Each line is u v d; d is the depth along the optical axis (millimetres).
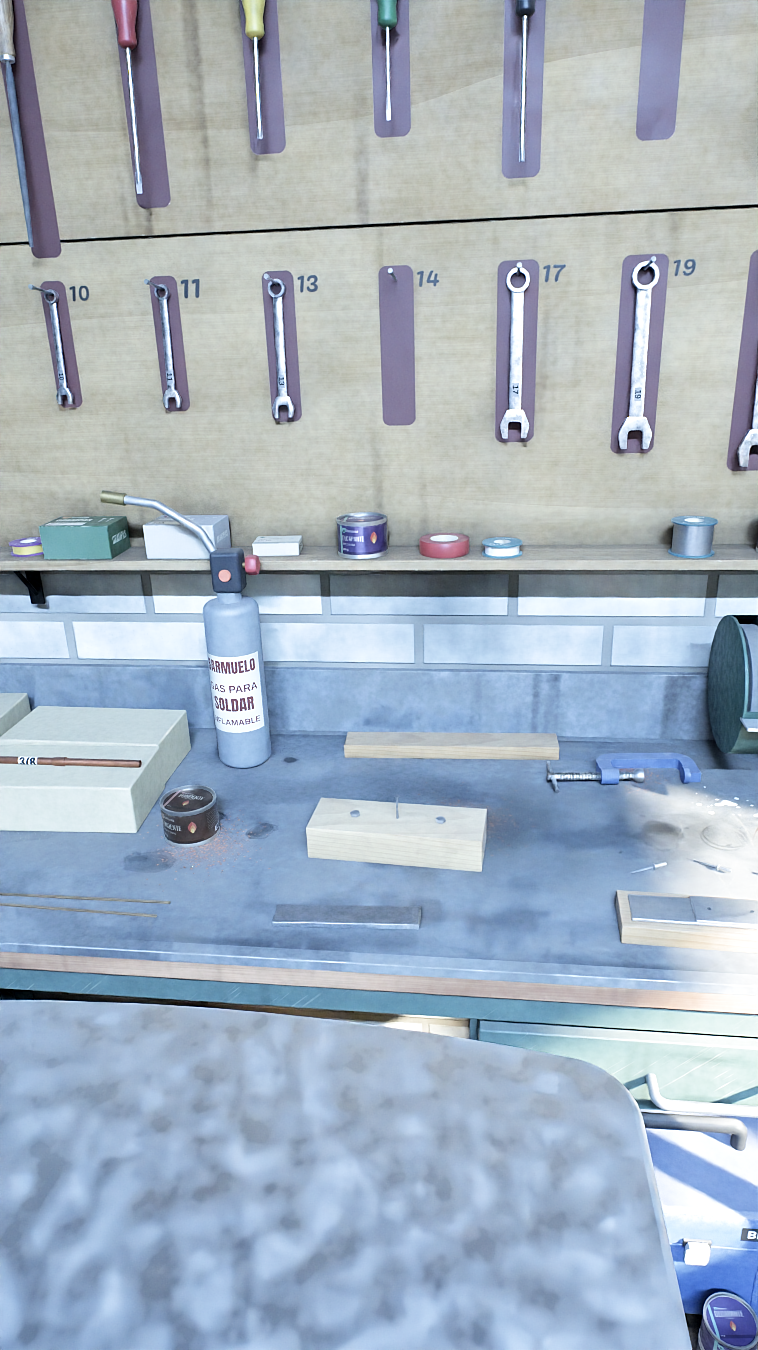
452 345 1098
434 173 1029
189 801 1043
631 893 889
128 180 1073
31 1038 636
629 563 1090
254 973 856
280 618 1286
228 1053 616
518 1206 502
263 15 991
